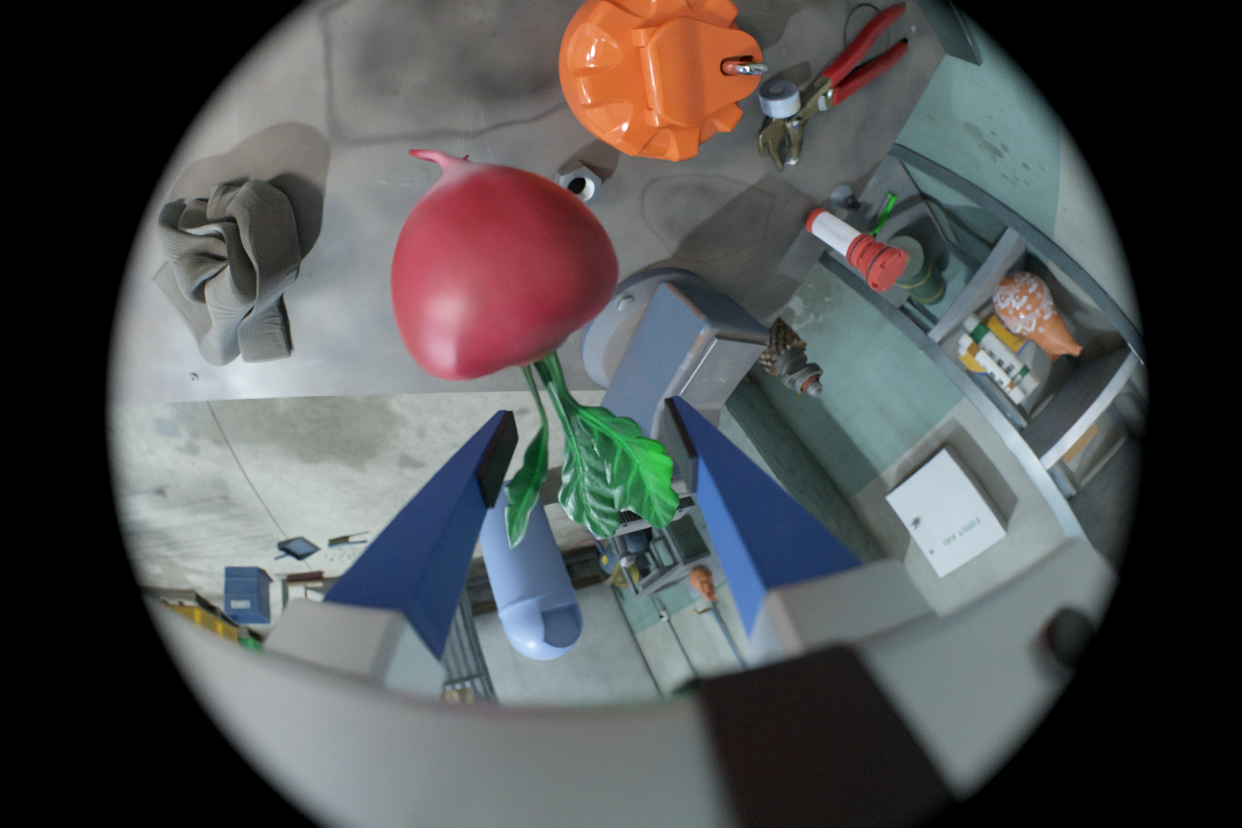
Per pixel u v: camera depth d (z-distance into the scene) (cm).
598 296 6.5
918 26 18.4
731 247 35.5
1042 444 53.8
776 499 5.8
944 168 58.3
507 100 18.2
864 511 165.5
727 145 26.3
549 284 5.6
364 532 196.6
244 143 11.5
